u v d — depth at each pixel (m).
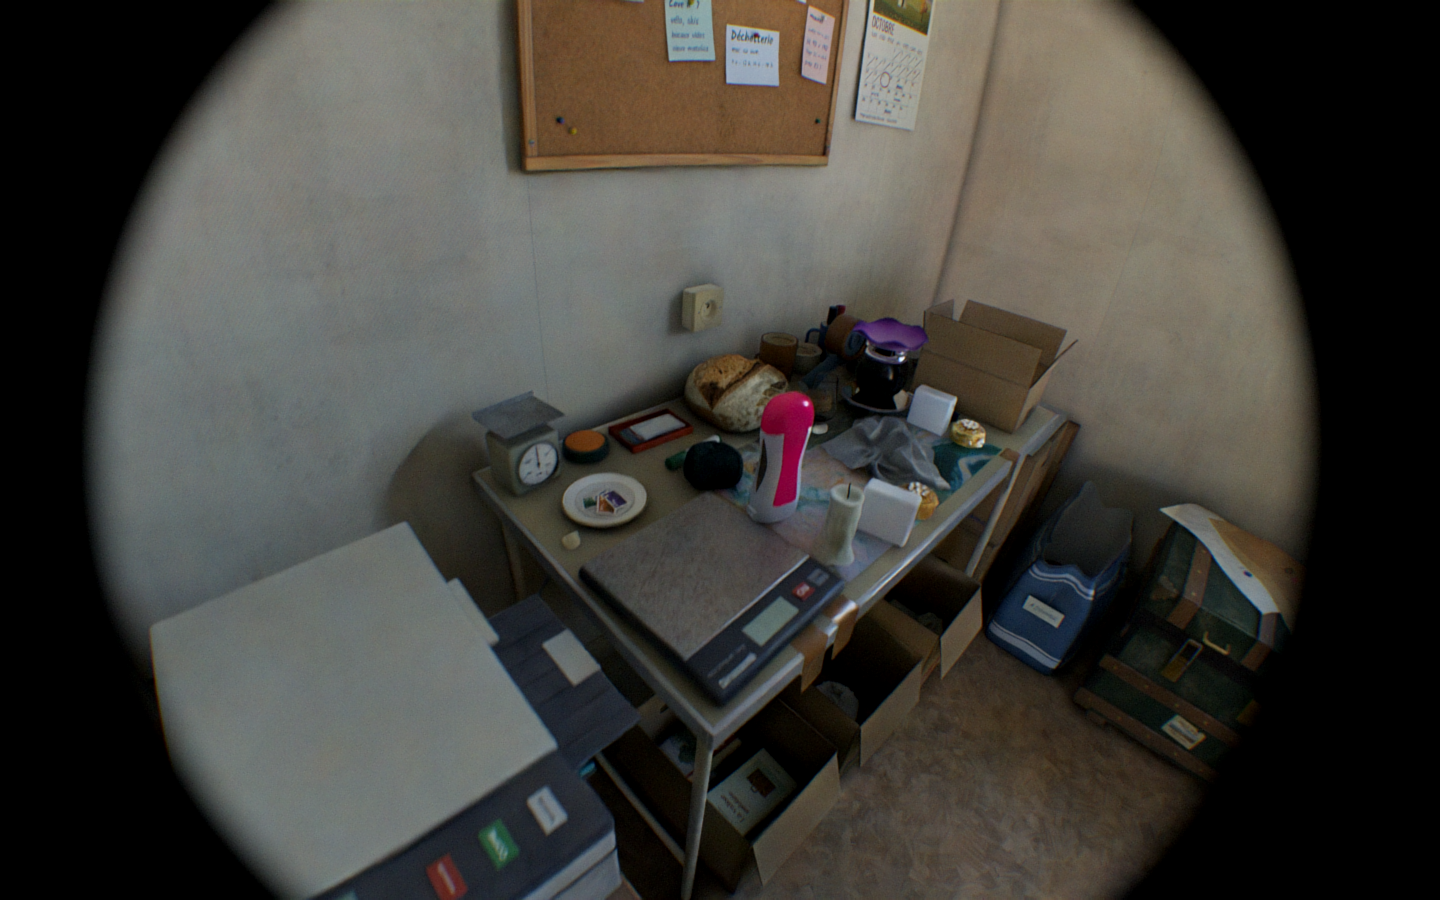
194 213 0.516
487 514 0.995
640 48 0.784
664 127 0.878
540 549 0.761
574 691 0.572
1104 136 1.372
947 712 1.383
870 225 1.449
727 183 1.044
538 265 0.853
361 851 0.330
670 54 0.816
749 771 1.104
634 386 1.110
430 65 0.621
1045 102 1.452
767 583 0.687
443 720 0.424
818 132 1.132
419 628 0.499
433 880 0.320
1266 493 1.327
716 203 1.048
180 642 0.447
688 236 1.037
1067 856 1.053
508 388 0.912
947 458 1.028
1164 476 1.549
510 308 0.852
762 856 0.890
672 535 0.753
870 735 1.105
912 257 1.691
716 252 1.105
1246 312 1.248
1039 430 1.153
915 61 1.262
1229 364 1.323
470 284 0.791
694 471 0.862
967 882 1.024
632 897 0.445
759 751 1.143
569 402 1.014
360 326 0.707
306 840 0.328
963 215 1.760
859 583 0.740
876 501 0.792
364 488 0.808
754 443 1.033
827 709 1.110
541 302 0.885
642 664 0.618
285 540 0.751
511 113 0.718
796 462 0.785
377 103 0.602
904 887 1.021
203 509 0.651
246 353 0.620
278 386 0.664
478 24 0.634
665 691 0.596
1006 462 1.031
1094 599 1.335
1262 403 1.280
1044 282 1.644
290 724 0.402
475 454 0.923
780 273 1.276
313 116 0.561
